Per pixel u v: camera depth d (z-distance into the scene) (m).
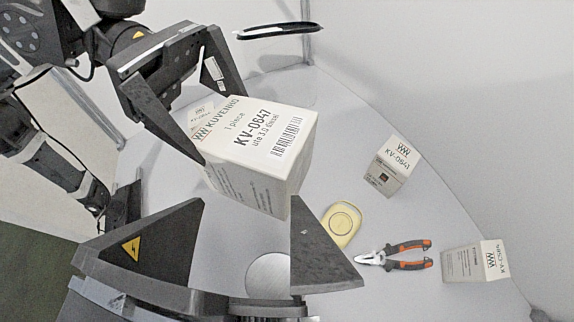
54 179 0.185
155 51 0.101
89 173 0.272
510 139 0.178
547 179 0.125
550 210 0.124
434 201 0.361
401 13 0.274
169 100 0.154
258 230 0.381
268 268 0.161
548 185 0.125
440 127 0.342
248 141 0.144
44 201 0.570
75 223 0.841
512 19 0.101
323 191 0.417
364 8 0.354
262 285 0.152
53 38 0.062
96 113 0.451
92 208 0.281
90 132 0.559
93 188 0.280
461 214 0.325
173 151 0.541
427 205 0.359
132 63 0.087
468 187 0.307
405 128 0.464
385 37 0.361
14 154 0.109
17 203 0.445
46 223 0.661
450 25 0.195
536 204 0.147
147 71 0.112
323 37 0.592
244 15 0.506
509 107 0.163
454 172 0.342
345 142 0.490
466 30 0.173
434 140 0.376
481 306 0.192
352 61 0.534
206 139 0.147
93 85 0.386
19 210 0.472
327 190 0.417
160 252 0.078
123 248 0.053
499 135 0.198
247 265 0.339
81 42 0.092
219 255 0.354
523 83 0.127
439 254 0.289
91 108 0.420
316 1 0.491
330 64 0.654
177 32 0.115
